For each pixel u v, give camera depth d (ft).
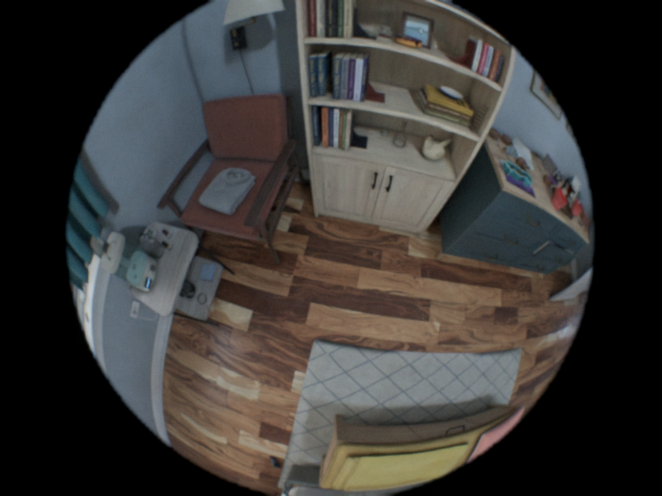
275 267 4.675
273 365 3.710
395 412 3.182
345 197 4.360
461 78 2.261
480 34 1.207
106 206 1.741
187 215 3.709
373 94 2.587
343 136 3.127
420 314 4.167
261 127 3.643
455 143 3.206
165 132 2.993
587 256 2.858
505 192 2.326
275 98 3.211
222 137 3.895
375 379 3.570
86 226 1.260
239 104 3.301
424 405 3.193
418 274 4.579
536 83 1.263
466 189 3.506
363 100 2.491
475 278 4.479
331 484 1.369
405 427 2.599
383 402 3.318
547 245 2.761
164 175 3.373
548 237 2.667
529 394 2.445
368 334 4.019
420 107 2.536
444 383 3.390
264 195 3.238
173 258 2.820
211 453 2.252
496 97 1.658
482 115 2.141
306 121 2.854
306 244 4.928
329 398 3.398
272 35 2.317
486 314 4.041
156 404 2.544
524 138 2.667
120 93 1.235
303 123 4.143
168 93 2.563
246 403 3.259
